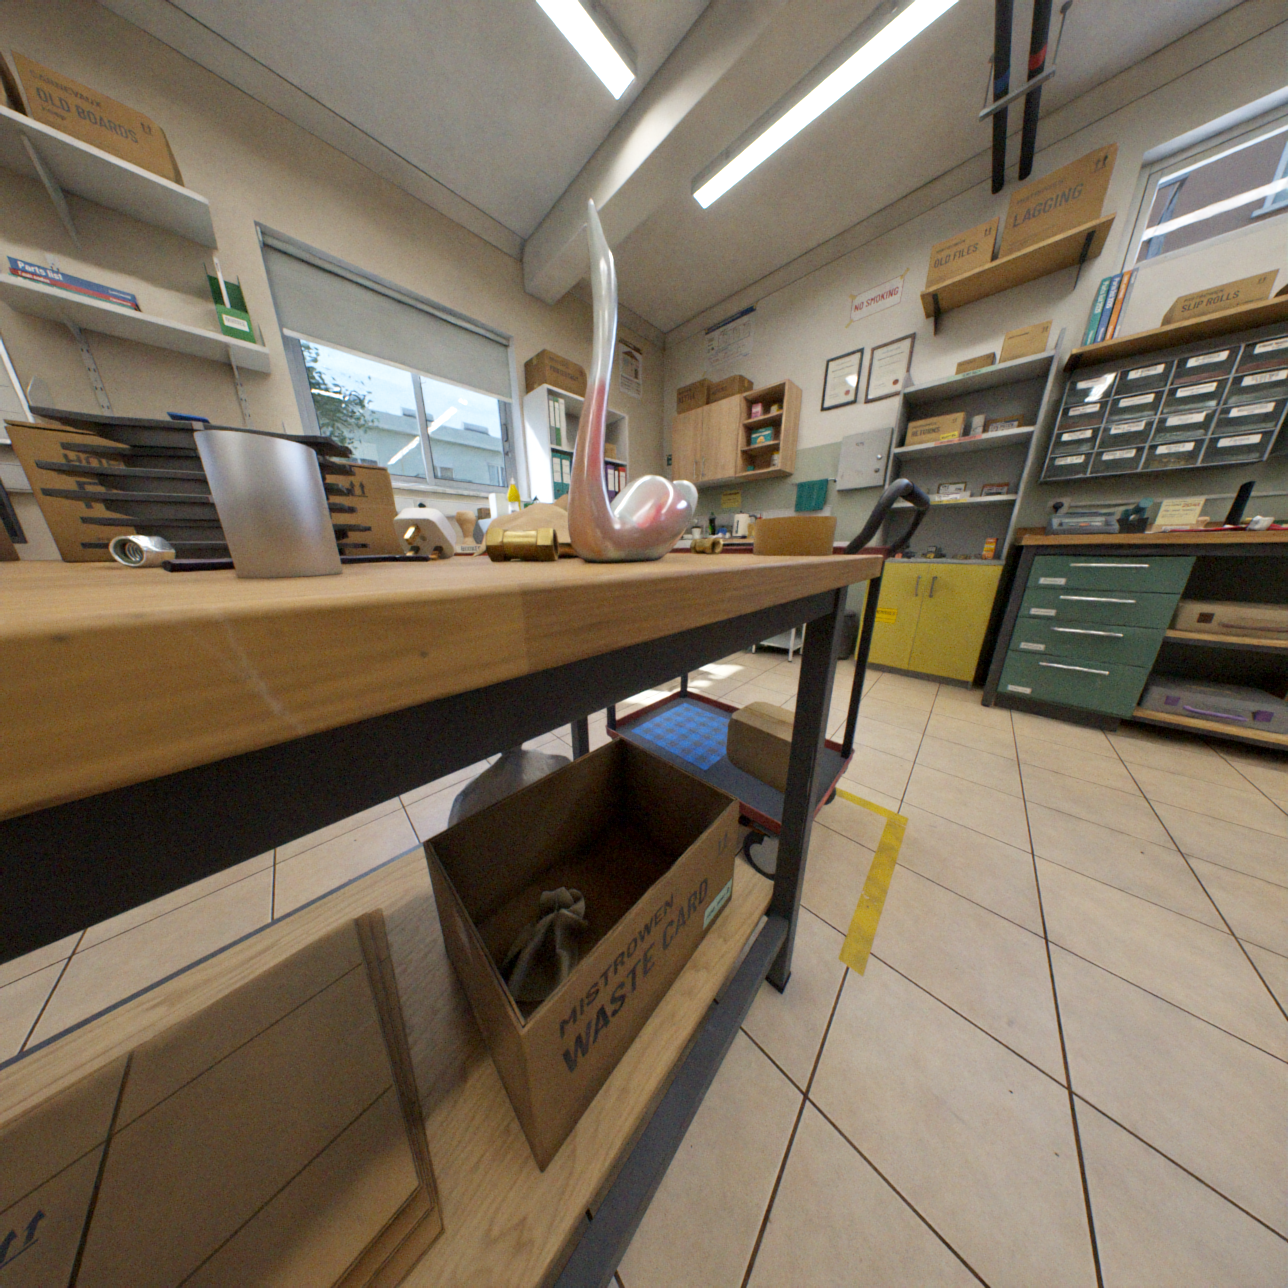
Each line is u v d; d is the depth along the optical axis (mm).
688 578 160
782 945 632
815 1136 496
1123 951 721
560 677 160
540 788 625
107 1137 366
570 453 2593
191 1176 342
